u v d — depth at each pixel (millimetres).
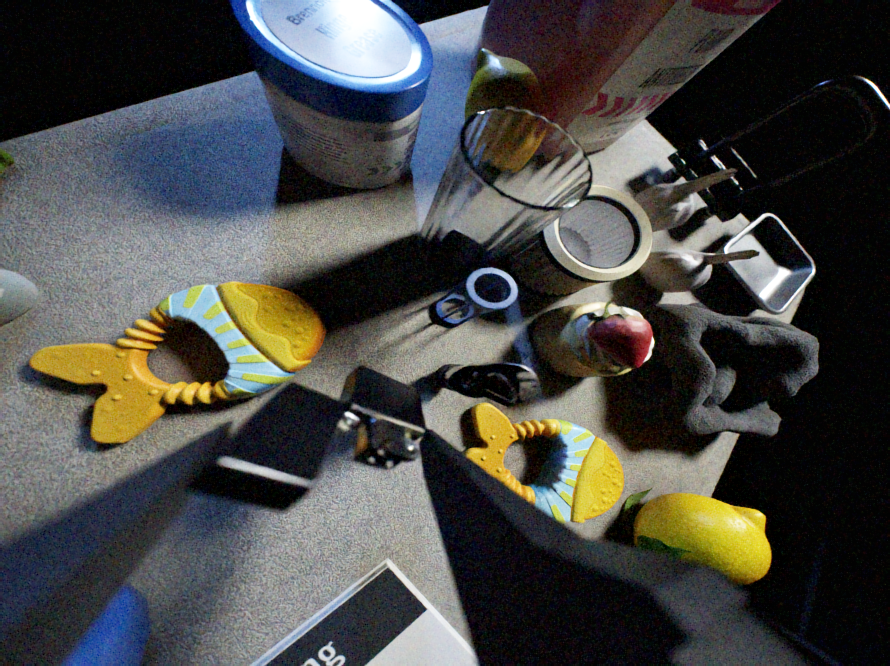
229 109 174
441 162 215
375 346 173
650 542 176
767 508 1296
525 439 192
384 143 153
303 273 169
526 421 184
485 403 180
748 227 278
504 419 178
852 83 188
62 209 139
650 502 196
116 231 144
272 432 62
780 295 287
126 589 107
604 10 151
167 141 160
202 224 157
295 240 171
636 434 222
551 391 206
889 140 2870
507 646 56
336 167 166
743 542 155
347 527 150
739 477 1292
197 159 163
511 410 193
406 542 157
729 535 158
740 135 240
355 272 178
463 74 240
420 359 180
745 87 2105
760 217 289
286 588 137
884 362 1938
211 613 127
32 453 120
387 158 166
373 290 180
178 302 129
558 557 53
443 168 215
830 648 1030
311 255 172
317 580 142
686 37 158
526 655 53
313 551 143
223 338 131
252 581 134
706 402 202
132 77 833
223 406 144
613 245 215
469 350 192
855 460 1583
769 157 1991
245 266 160
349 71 120
